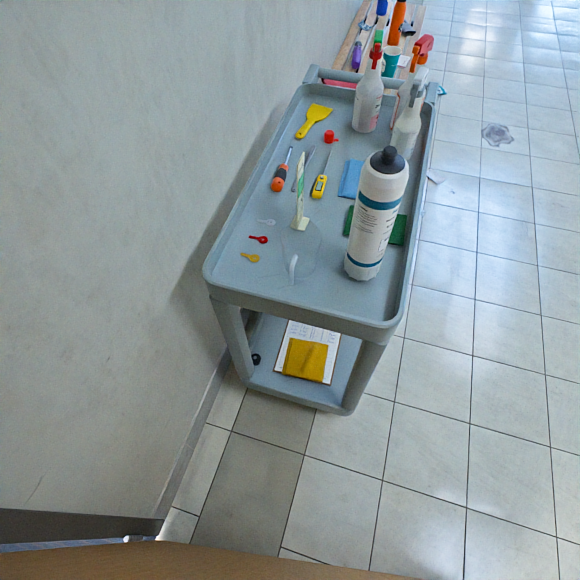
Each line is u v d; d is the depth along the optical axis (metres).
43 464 0.657
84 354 0.692
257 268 0.880
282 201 1.000
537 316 1.747
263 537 1.284
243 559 1.011
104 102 0.592
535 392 1.552
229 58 0.961
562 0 3.654
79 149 0.566
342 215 0.971
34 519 0.658
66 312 0.622
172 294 0.971
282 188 1.027
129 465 0.969
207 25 0.824
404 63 2.143
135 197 0.725
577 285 1.841
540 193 2.193
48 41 0.477
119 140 0.645
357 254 0.775
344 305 0.823
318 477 1.384
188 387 1.240
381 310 0.816
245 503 1.339
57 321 0.607
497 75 2.907
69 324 0.635
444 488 1.362
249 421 1.495
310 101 1.257
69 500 0.756
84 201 0.601
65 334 0.632
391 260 0.890
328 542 1.275
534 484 1.368
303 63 1.633
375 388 1.565
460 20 3.428
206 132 0.938
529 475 1.384
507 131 2.518
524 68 2.962
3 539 0.599
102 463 0.842
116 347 0.785
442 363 1.624
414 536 1.283
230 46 0.950
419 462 1.410
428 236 2.018
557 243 1.986
